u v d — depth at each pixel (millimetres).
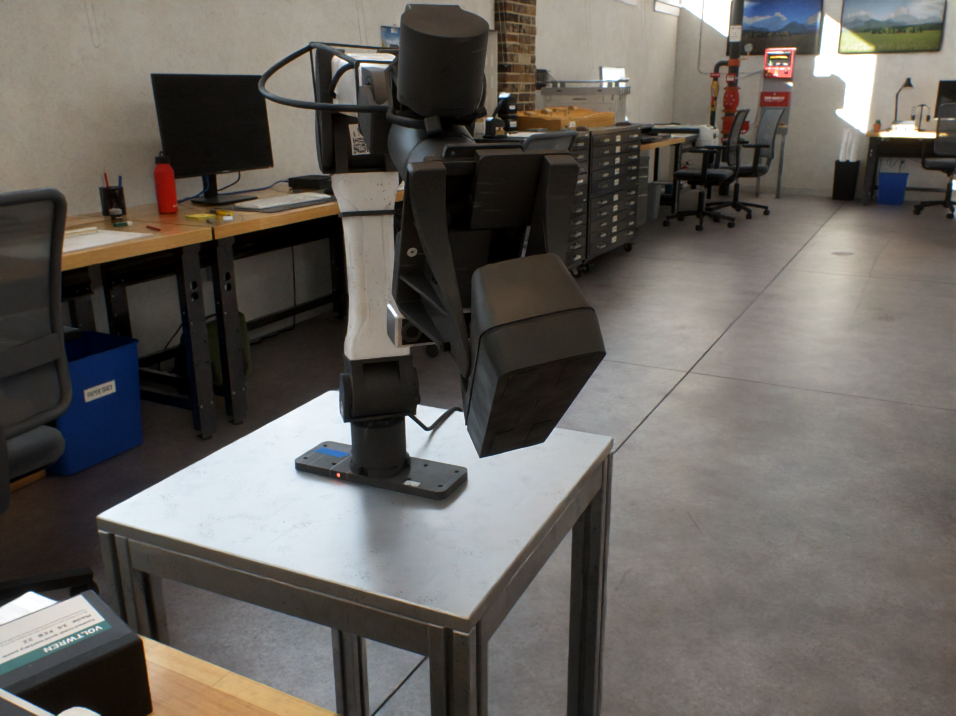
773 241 6914
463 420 1141
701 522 2447
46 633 617
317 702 1736
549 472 985
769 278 5573
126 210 3295
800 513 2495
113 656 597
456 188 527
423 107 551
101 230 2820
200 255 3650
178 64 3648
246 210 3257
